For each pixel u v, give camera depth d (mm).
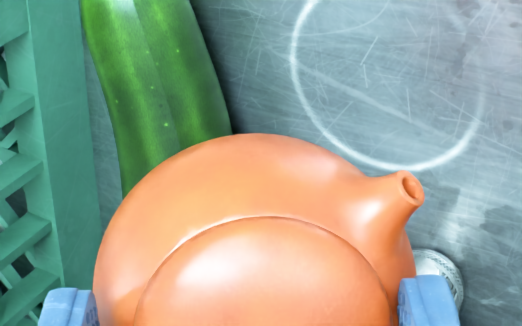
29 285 426
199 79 343
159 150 343
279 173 232
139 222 233
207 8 356
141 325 221
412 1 312
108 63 336
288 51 347
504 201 330
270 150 239
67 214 422
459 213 342
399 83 330
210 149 242
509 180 325
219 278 216
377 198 227
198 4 358
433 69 320
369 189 230
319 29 336
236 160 235
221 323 216
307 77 348
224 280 216
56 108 394
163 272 219
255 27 349
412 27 317
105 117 412
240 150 239
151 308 219
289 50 347
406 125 336
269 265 216
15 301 416
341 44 334
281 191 227
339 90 344
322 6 331
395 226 229
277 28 345
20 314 412
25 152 401
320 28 335
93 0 329
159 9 329
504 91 310
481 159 327
